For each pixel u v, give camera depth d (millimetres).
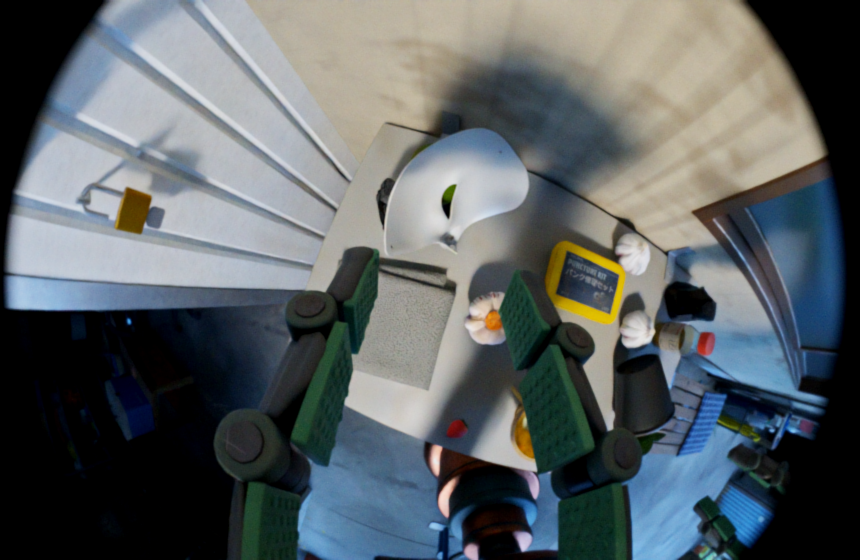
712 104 59
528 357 80
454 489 629
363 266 84
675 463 891
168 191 158
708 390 578
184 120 137
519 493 514
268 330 1205
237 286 332
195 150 172
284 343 1192
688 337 215
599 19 72
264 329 1208
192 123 149
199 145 174
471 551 394
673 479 868
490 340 247
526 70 157
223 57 132
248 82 188
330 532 1098
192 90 126
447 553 810
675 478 865
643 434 185
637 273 257
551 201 299
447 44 159
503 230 302
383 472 1107
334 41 180
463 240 305
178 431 1262
